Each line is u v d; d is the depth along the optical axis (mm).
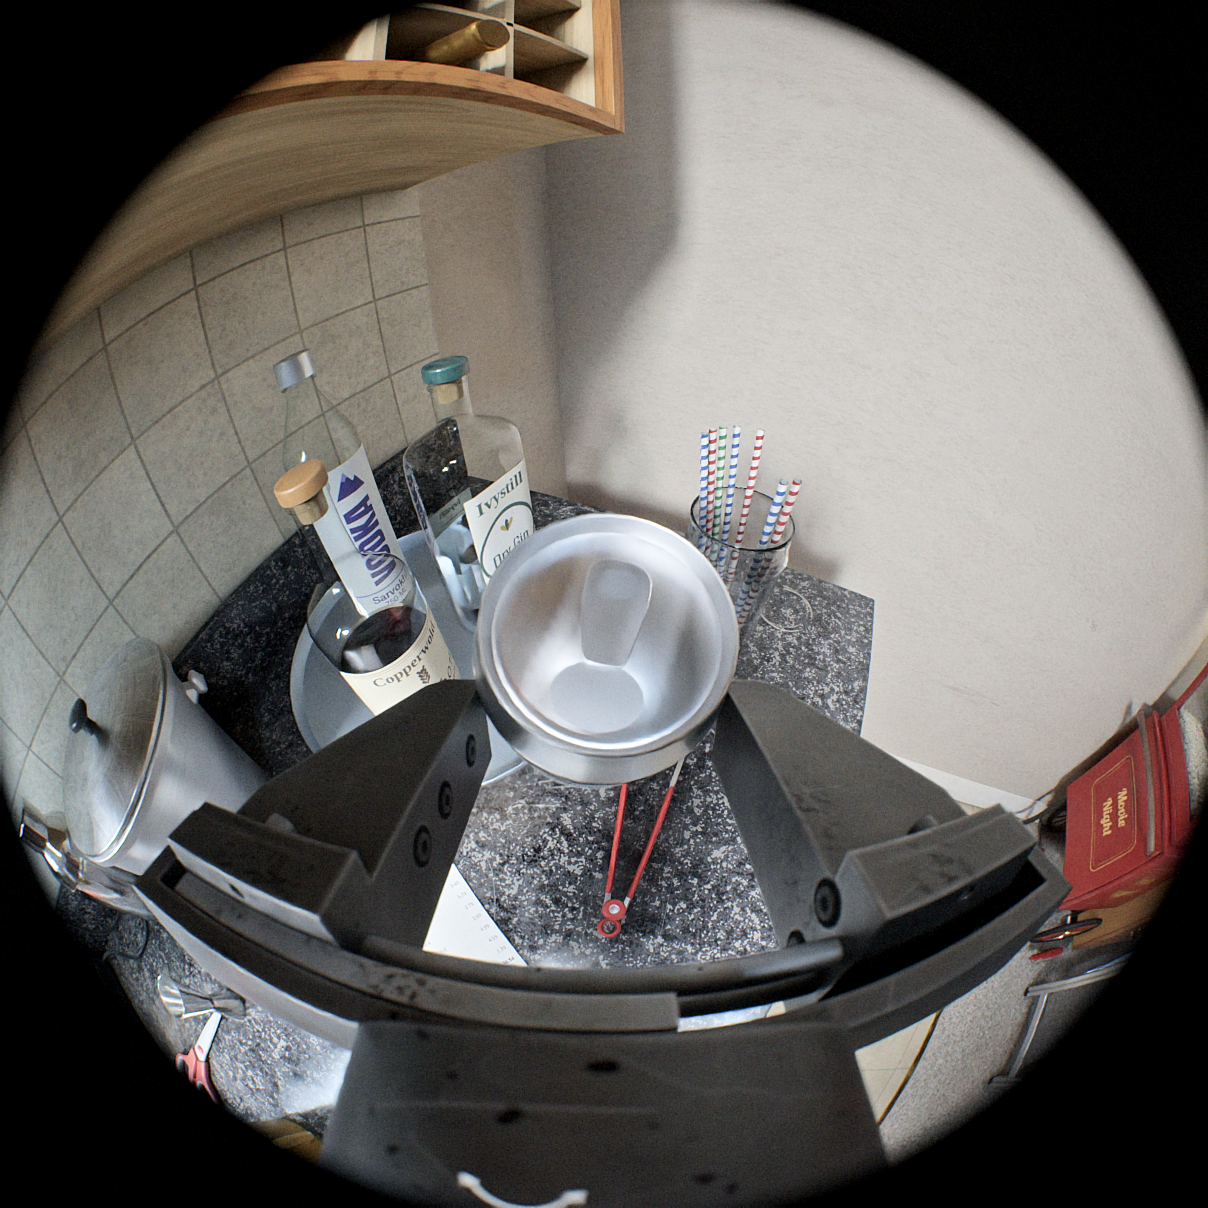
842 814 59
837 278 439
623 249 553
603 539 107
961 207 226
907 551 690
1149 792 235
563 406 850
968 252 278
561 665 93
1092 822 456
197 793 176
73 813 76
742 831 87
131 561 215
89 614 170
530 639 94
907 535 670
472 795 98
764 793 77
